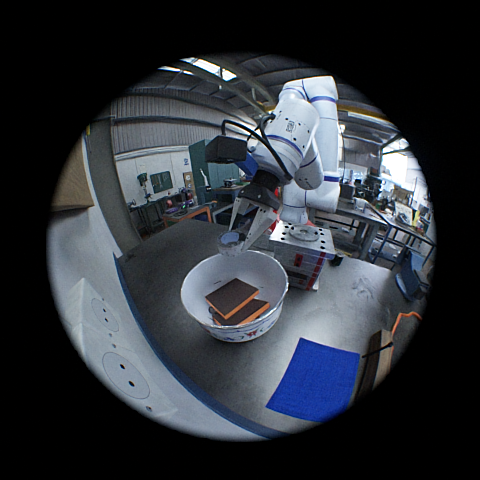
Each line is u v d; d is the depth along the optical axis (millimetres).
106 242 507
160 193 3245
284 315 313
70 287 60
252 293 311
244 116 5120
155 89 1326
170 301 369
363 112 1245
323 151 398
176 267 518
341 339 212
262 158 174
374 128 2379
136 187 2529
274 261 305
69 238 96
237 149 138
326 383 132
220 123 4135
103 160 705
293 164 177
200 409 83
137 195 2636
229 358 226
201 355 230
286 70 1232
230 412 104
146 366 108
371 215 1079
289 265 356
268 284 355
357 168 5660
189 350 238
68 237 92
